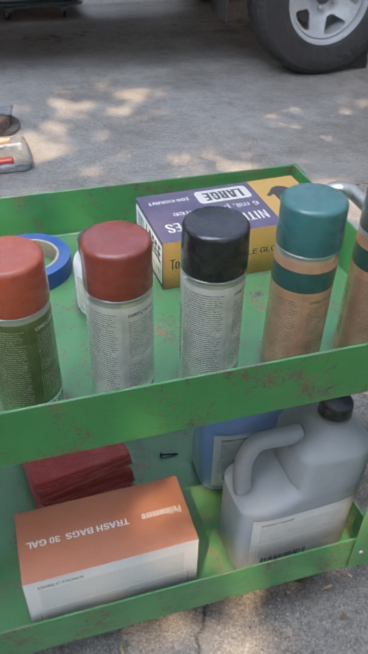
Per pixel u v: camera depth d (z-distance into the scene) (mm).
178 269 818
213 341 630
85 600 827
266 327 678
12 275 518
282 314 644
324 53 3065
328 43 3050
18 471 1076
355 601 1055
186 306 618
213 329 620
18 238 557
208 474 1033
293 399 669
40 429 590
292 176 981
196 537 819
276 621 1026
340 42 3060
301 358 632
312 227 572
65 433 603
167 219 831
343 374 667
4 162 2252
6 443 589
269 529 867
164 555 817
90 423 604
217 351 639
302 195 589
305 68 3084
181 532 824
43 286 549
